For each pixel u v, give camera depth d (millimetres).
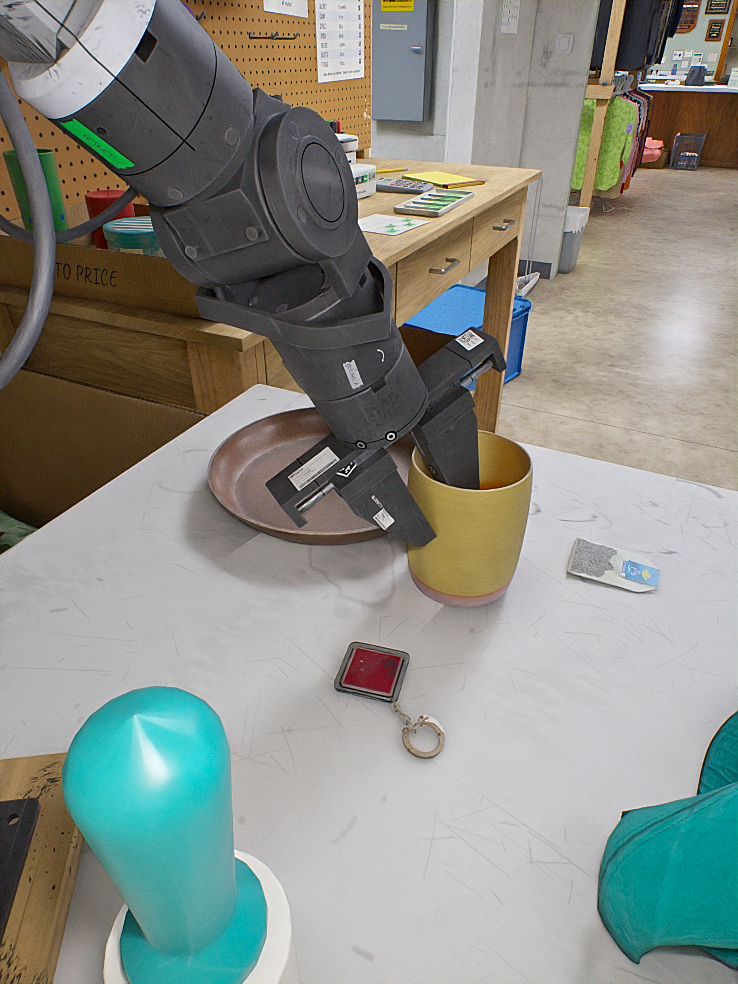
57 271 948
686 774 358
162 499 571
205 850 153
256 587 479
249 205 250
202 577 488
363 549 516
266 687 404
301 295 297
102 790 136
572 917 298
